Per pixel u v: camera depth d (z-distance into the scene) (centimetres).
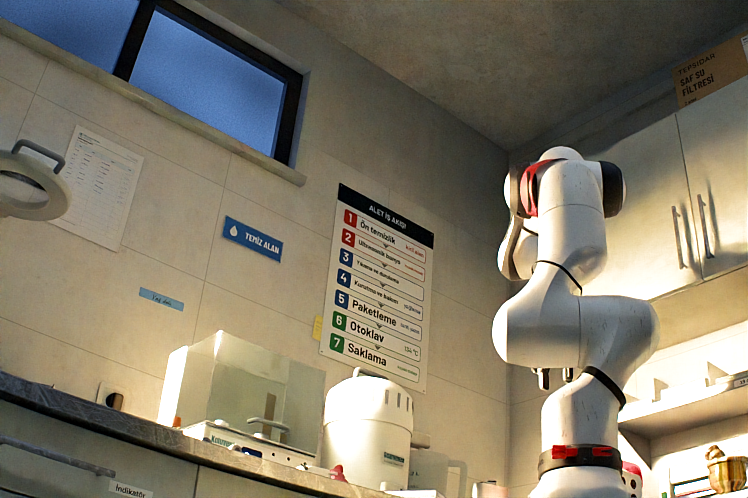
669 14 251.7
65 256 183.3
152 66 230.1
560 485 95.1
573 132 296.5
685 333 219.2
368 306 243.3
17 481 103.5
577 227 120.0
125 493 114.0
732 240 188.3
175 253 204.9
